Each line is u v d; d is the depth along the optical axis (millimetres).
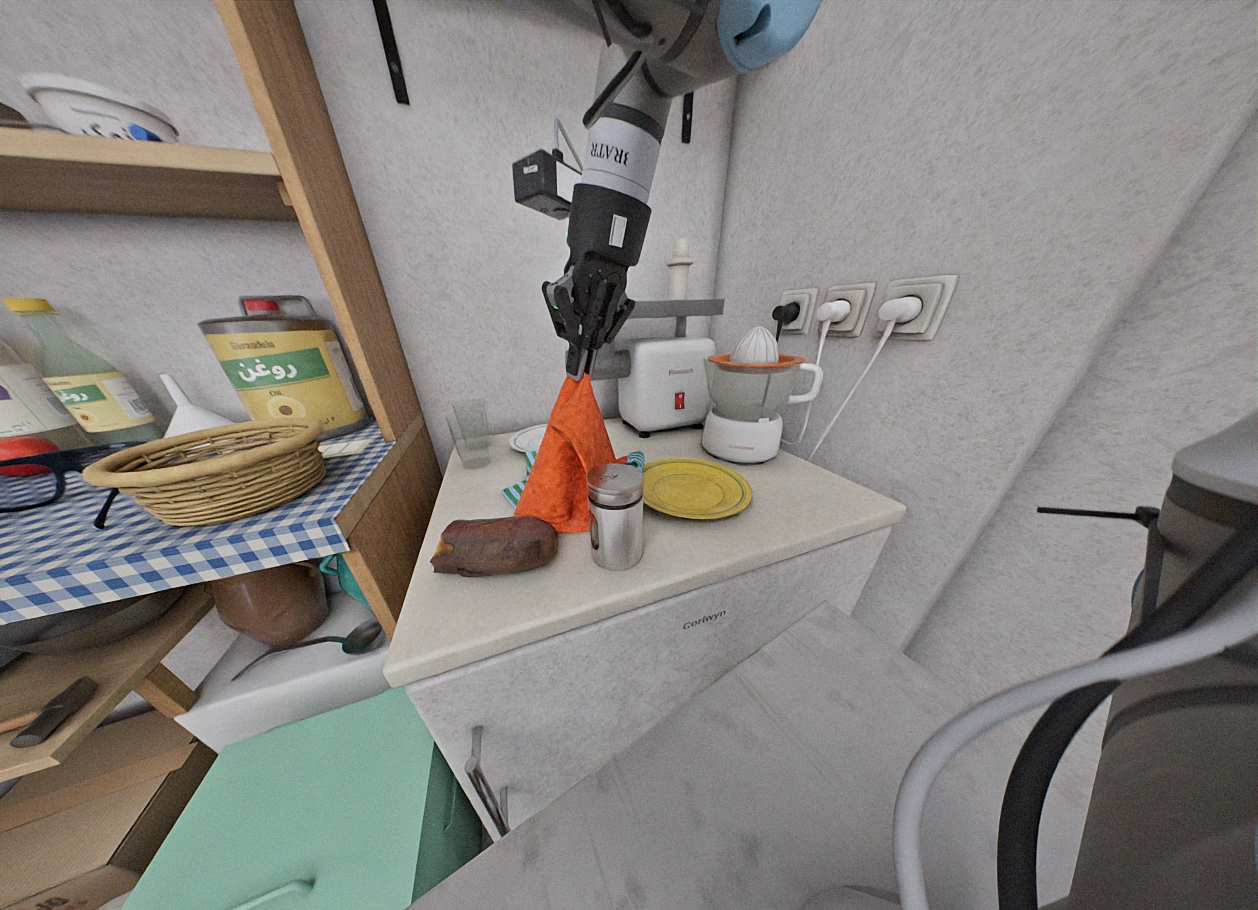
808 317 590
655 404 677
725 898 140
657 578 336
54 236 462
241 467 308
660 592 335
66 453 369
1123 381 323
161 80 438
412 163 551
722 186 732
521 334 723
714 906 138
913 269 437
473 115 551
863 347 514
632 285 759
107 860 544
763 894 141
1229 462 78
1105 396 334
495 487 532
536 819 164
